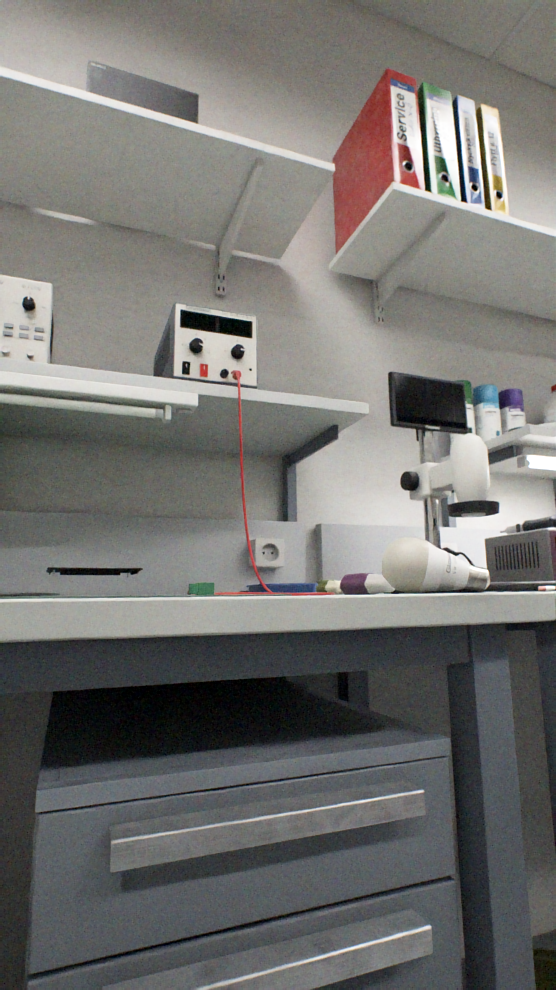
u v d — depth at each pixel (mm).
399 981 543
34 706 1033
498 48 1824
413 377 1170
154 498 1186
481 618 561
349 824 519
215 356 943
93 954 456
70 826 467
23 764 1009
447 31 1769
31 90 915
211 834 474
